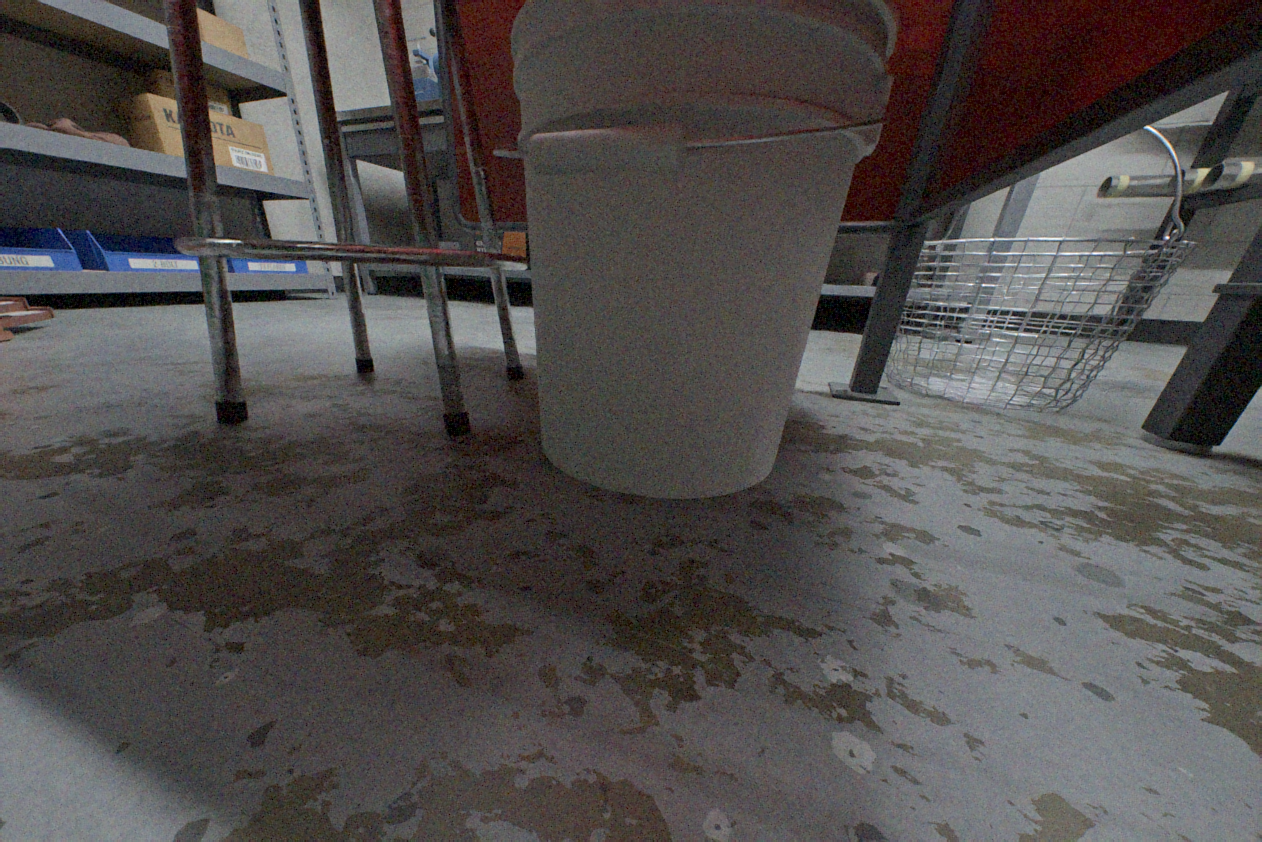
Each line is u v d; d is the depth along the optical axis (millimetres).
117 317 1220
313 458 414
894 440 530
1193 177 1417
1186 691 210
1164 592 280
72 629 217
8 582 245
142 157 1386
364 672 201
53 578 250
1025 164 299
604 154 232
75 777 156
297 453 423
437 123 1899
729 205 272
